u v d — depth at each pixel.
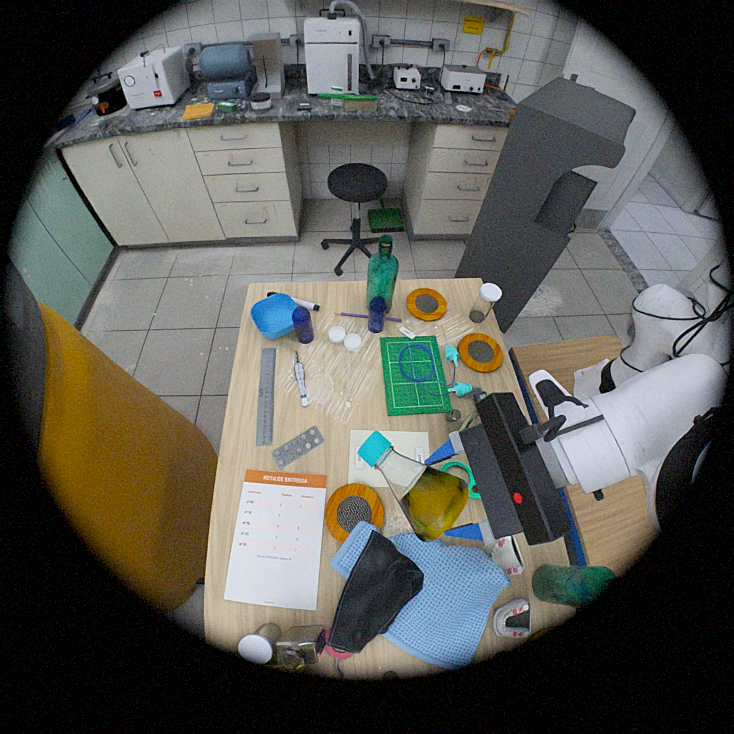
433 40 1.610
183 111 1.447
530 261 1.357
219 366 1.617
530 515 0.228
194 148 1.515
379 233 2.267
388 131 2.060
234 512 0.513
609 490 0.687
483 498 0.316
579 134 0.931
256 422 0.607
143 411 0.846
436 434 0.608
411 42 1.624
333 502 0.523
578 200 1.359
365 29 1.426
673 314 0.538
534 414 0.825
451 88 1.649
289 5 1.447
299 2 1.380
